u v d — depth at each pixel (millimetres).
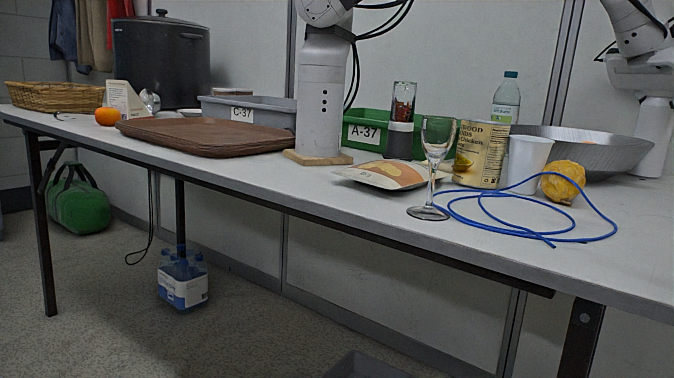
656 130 891
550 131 1022
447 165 838
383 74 1383
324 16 764
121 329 1542
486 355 1334
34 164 1444
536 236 512
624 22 834
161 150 874
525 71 1135
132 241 2288
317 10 760
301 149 846
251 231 1893
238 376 1349
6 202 2537
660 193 794
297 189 658
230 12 1745
